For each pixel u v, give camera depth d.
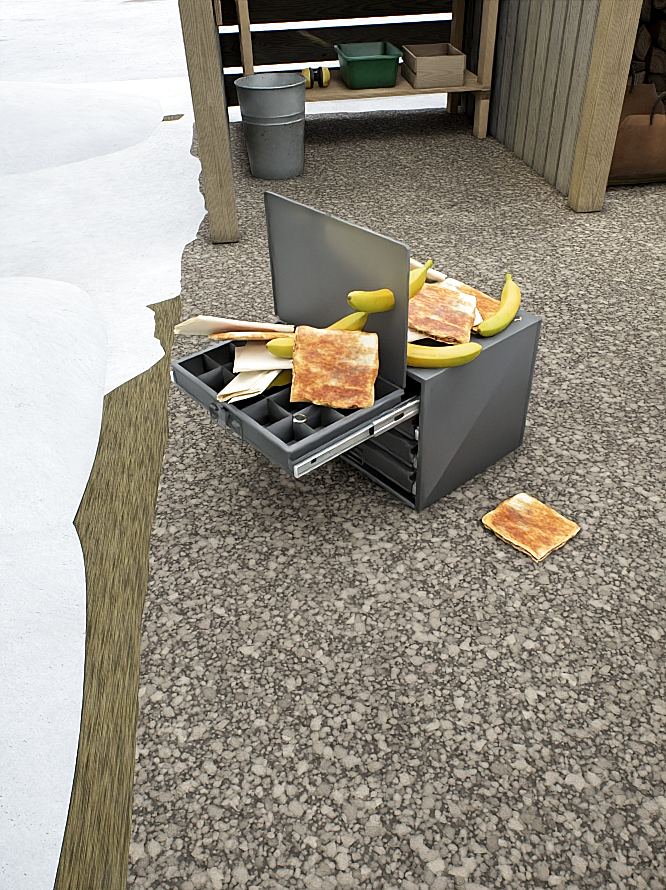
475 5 3.283
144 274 2.179
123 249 2.342
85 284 2.136
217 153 2.173
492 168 2.879
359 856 0.840
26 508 1.272
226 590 1.170
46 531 1.262
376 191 2.706
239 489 1.369
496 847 0.843
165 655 1.074
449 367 1.151
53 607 1.121
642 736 0.946
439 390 1.161
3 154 3.109
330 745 0.951
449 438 1.249
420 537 1.250
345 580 1.178
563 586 1.152
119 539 1.280
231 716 0.990
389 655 1.060
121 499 1.365
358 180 2.817
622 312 1.878
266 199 1.215
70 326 1.790
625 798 0.883
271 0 3.306
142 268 2.215
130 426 1.553
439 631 1.090
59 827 0.876
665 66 2.800
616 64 2.174
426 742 0.950
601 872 0.818
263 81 2.847
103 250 2.341
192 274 2.162
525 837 0.850
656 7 2.665
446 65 3.021
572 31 2.394
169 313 1.973
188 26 1.964
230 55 3.419
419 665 1.044
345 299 1.164
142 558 1.240
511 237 2.304
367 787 0.904
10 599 1.096
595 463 1.394
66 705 1.000
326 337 1.092
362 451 1.363
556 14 2.495
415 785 0.904
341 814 0.879
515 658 1.048
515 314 1.249
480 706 0.989
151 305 2.016
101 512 1.338
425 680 1.024
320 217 1.124
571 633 1.080
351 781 0.911
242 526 1.289
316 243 1.161
